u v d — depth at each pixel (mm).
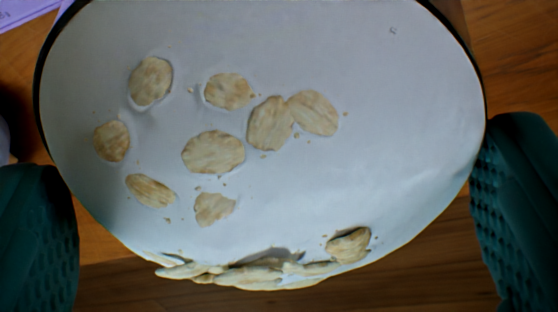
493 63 309
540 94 311
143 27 103
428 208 120
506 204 106
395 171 108
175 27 101
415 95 105
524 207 103
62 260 134
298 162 103
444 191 119
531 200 104
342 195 108
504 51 303
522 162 112
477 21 297
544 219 100
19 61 428
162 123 104
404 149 107
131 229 117
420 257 1772
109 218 120
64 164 120
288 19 99
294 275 123
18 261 108
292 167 103
